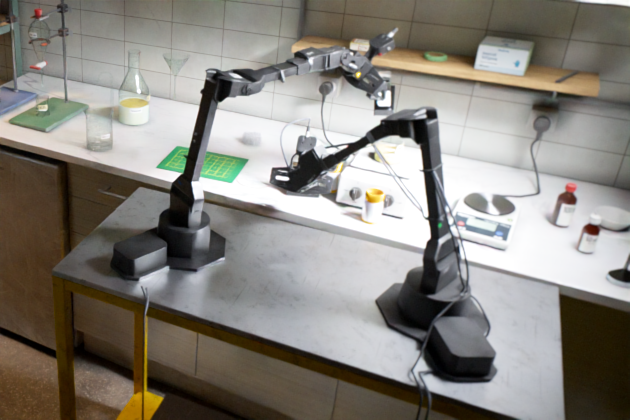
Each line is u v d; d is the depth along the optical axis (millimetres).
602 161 1959
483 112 2078
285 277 1603
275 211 1901
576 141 1975
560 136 1992
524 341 1392
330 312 1486
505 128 2062
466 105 2096
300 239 1746
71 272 1638
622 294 1528
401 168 1878
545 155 2032
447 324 1361
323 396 2101
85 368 2631
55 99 2636
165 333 2361
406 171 1861
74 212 2377
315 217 1850
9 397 2506
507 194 1941
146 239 1661
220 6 2404
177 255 1667
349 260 1659
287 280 1592
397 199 1816
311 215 1860
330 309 1495
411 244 1727
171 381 2528
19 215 2475
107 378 2582
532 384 1286
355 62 1691
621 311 1561
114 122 2465
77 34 2779
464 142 2140
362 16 2161
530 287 1550
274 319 1469
